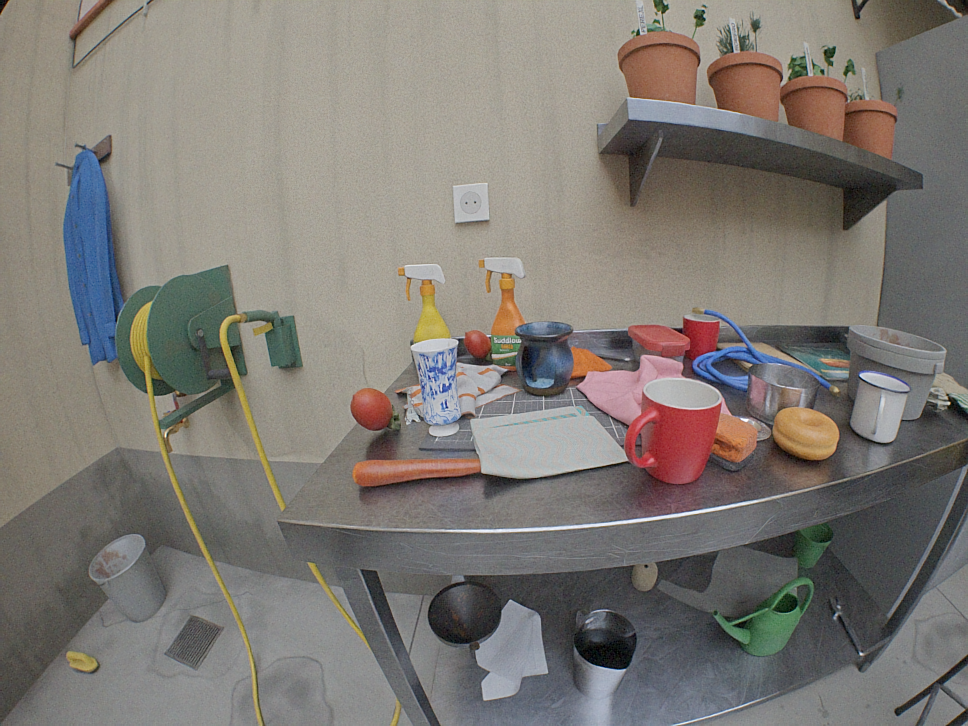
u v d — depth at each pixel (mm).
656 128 539
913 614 629
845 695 536
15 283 539
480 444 431
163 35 575
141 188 738
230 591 1070
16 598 406
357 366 904
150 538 1163
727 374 645
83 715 381
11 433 528
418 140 738
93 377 945
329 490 374
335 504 350
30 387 627
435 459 394
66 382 802
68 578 665
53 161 606
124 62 581
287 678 791
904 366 351
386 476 373
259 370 915
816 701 564
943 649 460
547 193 773
